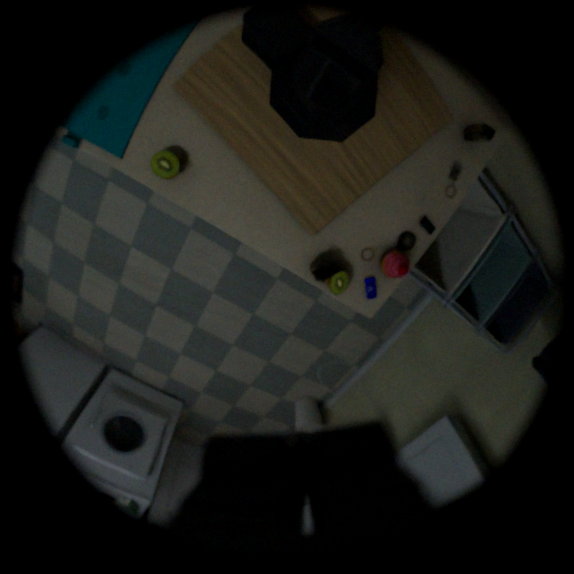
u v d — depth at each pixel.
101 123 0.381
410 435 1.184
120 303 1.547
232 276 1.515
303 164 0.445
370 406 1.575
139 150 0.420
